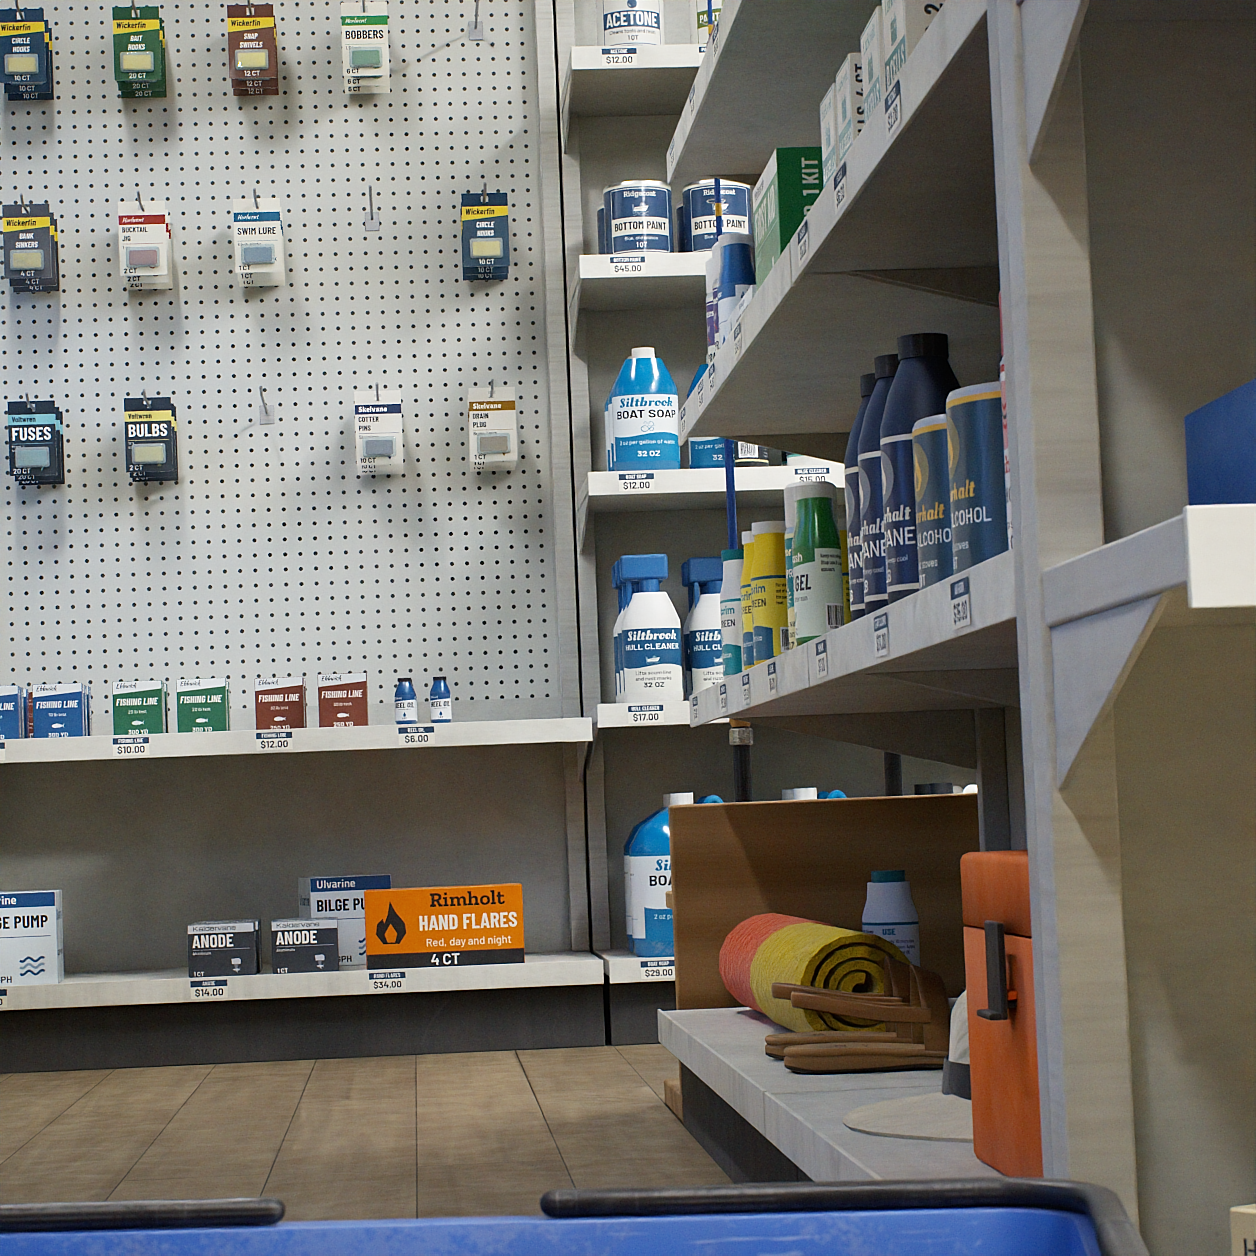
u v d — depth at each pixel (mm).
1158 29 1304
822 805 3343
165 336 4859
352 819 4831
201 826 4812
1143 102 1302
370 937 4437
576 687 4841
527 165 4922
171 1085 4075
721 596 3140
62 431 4812
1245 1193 1274
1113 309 1295
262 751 4476
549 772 4859
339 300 4884
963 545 1780
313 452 4865
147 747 4463
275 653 4839
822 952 2650
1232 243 1301
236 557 4844
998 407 1759
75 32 4881
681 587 4895
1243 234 1301
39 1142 3387
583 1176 2864
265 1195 2816
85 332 4850
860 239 2197
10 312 4843
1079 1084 1241
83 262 4857
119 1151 3257
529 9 4939
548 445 4894
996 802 3297
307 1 4913
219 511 4847
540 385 4899
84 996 4383
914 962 3095
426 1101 3694
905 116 1788
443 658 4858
